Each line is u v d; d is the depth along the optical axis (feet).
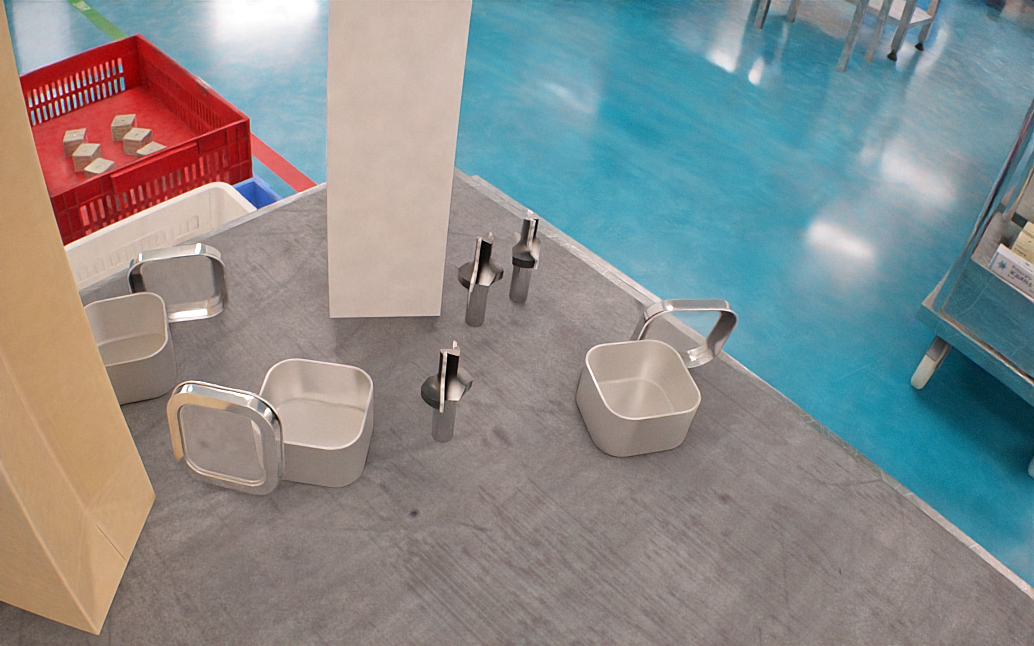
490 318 1.770
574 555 1.371
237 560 1.263
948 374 5.075
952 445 4.587
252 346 1.613
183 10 7.806
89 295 1.649
